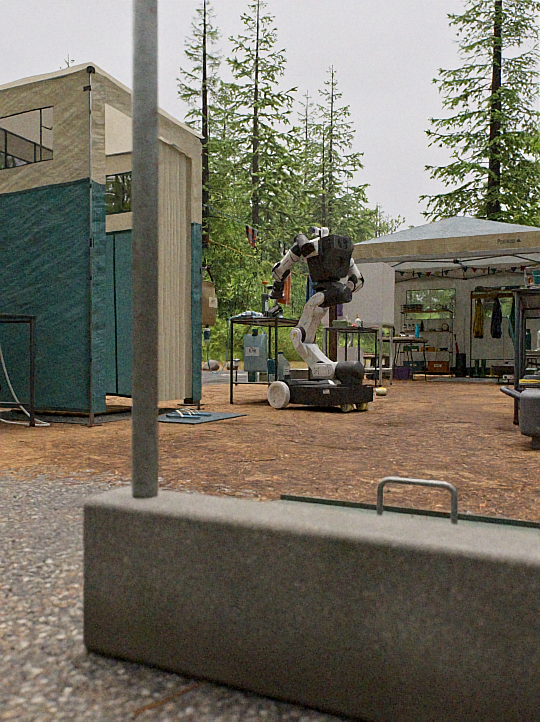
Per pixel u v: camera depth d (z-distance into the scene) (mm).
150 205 761
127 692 679
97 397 3306
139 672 719
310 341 4544
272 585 658
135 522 733
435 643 587
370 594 613
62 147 3339
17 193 3497
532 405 2482
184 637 706
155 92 764
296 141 32893
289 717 633
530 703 553
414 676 596
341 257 4284
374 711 613
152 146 762
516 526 1122
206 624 693
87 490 1697
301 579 644
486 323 12062
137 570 732
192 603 701
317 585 636
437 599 585
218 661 687
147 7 755
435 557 586
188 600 703
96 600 759
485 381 9733
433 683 588
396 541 604
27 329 3460
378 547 609
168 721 626
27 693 677
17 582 1007
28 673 720
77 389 3307
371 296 7904
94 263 3271
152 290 765
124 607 741
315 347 4512
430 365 12075
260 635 665
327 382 4667
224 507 721
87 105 3246
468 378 11052
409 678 598
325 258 4271
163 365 3922
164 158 3927
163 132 3859
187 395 4250
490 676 566
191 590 701
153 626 724
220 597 685
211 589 690
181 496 776
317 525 647
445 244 9382
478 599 570
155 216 767
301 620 645
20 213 3495
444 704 584
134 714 636
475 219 10287
